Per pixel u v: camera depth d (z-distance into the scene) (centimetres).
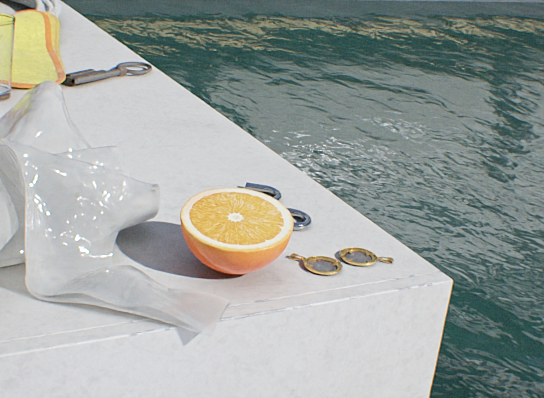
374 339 77.8
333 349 76.2
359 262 80.0
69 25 134.4
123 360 67.6
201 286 74.1
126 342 67.2
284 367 74.6
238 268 73.7
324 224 86.1
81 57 121.9
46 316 67.9
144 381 69.1
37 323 67.0
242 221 75.3
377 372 79.4
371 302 76.2
